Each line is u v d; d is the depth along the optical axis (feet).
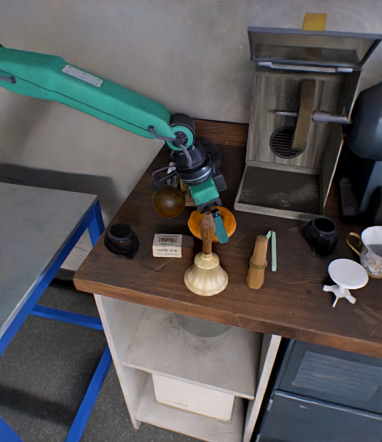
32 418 4.267
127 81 3.443
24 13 3.287
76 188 4.562
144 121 1.887
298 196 2.786
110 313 2.744
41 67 1.711
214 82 3.216
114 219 2.620
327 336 1.856
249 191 2.849
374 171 2.344
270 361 2.438
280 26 2.783
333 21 2.658
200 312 2.033
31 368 4.781
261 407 3.422
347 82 2.368
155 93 3.443
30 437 4.097
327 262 2.244
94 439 4.081
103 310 2.629
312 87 2.203
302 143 2.323
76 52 3.396
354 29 2.651
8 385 4.593
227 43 2.975
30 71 1.712
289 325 1.893
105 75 3.467
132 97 1.923
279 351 2.698
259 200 2.752
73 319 4.602
